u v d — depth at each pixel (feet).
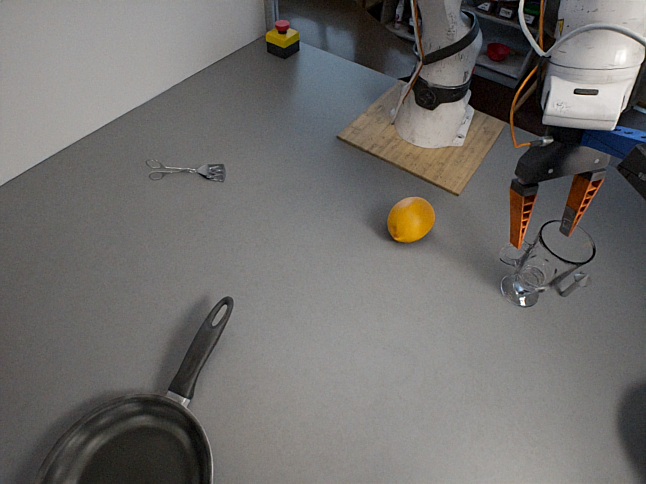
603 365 1.770
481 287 2.009
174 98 2.946
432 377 1.714
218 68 3.231
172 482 1.423
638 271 2.105
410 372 1.724
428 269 2.066
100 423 1.490
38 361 1.690
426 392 1.673
